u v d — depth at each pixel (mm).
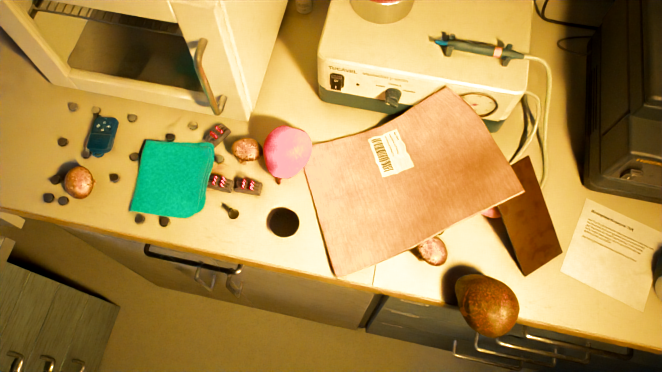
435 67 706
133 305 1587
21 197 765
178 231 744
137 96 799
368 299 967
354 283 715
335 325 1462
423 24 735
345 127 811
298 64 858
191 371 1512
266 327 1561
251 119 817
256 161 788
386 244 703
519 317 697
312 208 758
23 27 683
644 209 757
